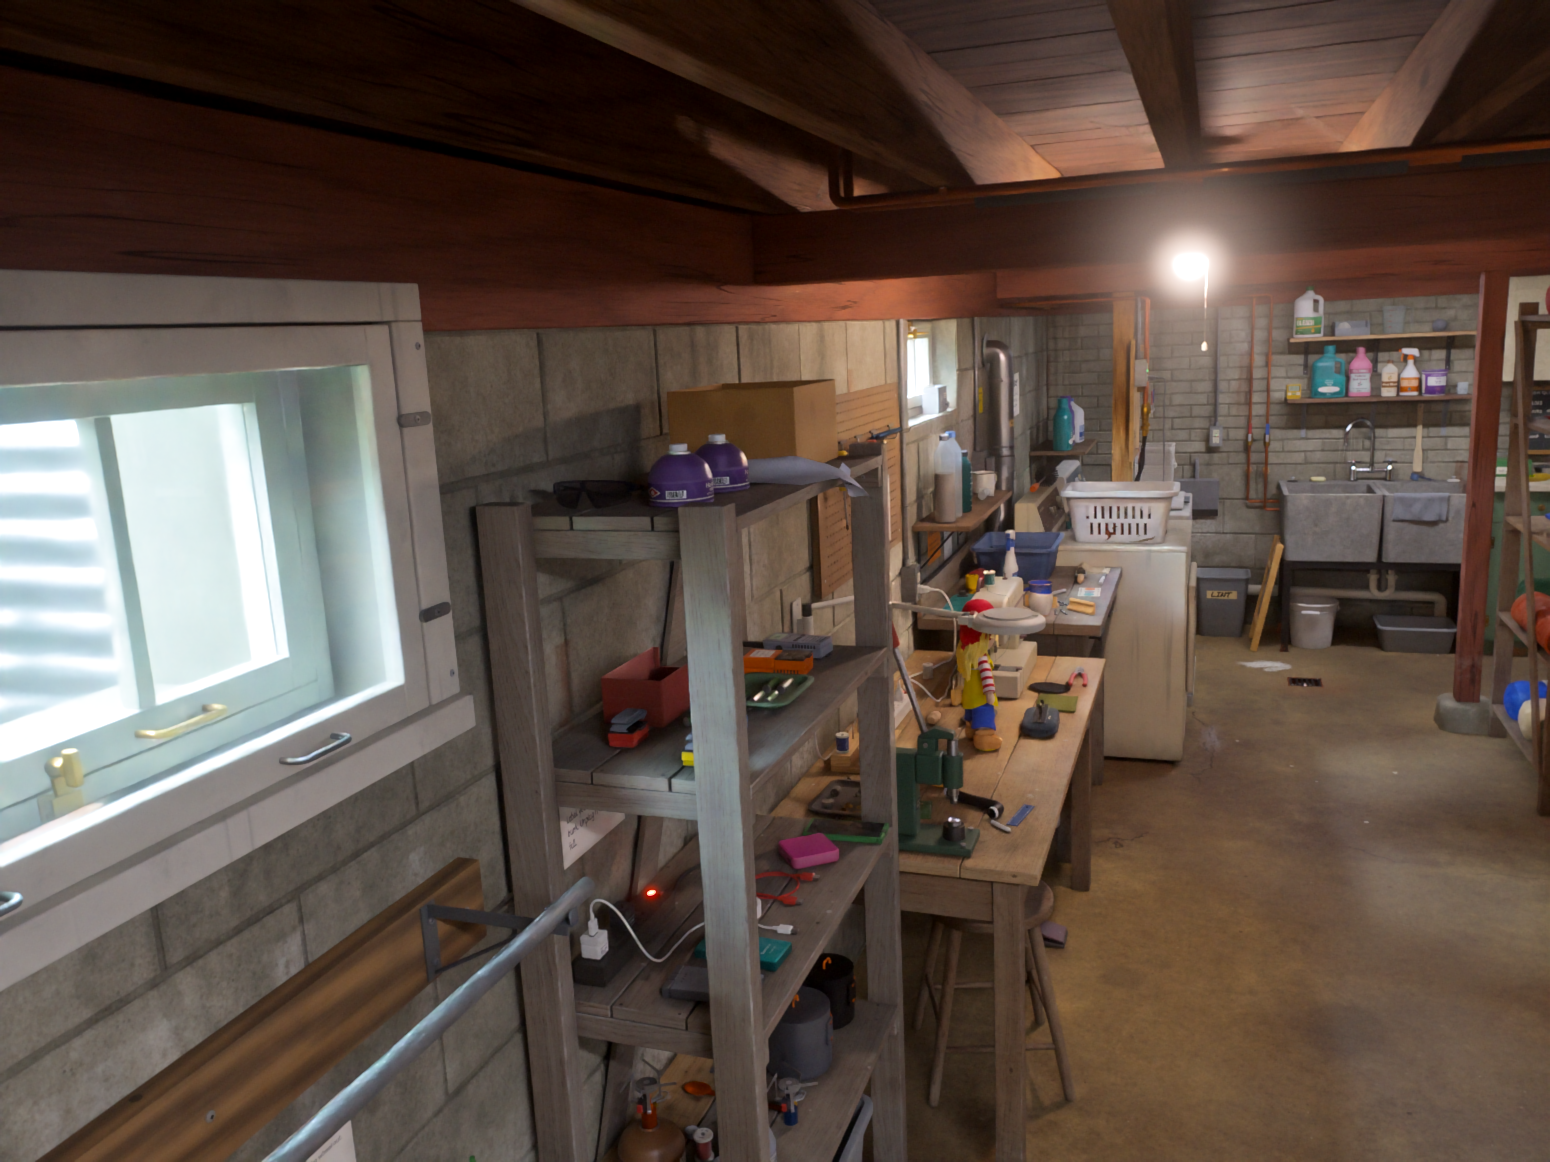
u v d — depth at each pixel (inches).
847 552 127.69
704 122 83.59
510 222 67.20
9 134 39.27
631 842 83.39
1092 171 144.36
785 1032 84.47
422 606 58.55
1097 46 77.65
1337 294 259.55
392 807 58.68
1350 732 206.05
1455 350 254.15
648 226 83.50
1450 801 175.69
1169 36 43.61
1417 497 240.84
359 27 49.96
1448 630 246.30
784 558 111.97
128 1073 44.54
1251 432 268.80
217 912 48.46
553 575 72.59
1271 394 268.07
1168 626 190.51
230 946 49.09
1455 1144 104.37
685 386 90.21
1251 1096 112.08
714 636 59.89
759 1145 65.24
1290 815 173.62
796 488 69.81
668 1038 67.70
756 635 105.56
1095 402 281.42
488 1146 67.35
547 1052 69.01
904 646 156.85
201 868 44.99
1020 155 113.95
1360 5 70.41
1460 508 238.87
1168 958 136.78
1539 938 137.08
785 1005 68.64
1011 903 95.75
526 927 54.20
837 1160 96.86
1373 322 258.35
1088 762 150.20
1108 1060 118.59
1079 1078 116.01
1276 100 101.47
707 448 69.66
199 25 42.15
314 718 52.37
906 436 155.47
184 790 45.20
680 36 41.87
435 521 59.32
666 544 61.45
